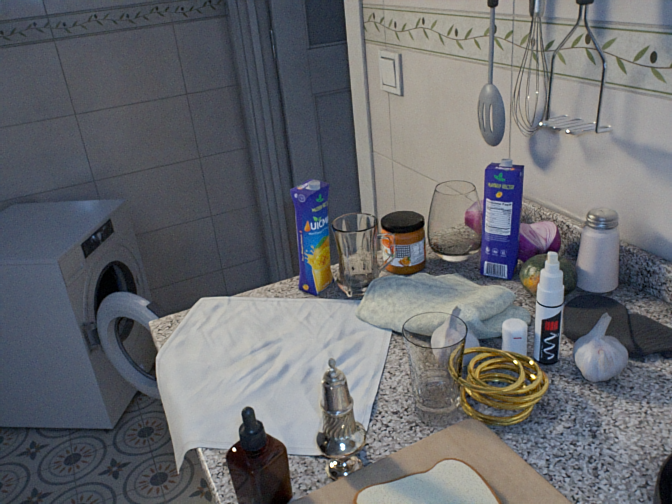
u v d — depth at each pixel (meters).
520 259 0.899
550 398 0.654
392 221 0.906
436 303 0.781
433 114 1.199
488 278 0.890
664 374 0.671
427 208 1.318
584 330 0.739
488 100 0.925
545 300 0.667
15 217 2.070
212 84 2.351
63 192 2.259
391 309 0.798
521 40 0.927
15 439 2.024
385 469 0.566
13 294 1.812
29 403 2.007
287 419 0.661
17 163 2.158
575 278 0.808
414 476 0.539
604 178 0.854
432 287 0.818
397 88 1.281
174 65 2.266
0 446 2.000
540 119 0.937
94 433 2.014
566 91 0.874
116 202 2.110
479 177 1.118
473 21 1.016
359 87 1.432
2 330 1.880
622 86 0.786
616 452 0.580
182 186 2.445
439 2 1.085
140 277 2.226
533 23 0.896
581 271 0.825
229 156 2.484
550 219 0.949
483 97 0.933
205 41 2.283
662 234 0.792
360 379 0.710
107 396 1.986
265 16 2.179
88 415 1.998
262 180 2.408
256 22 2.161
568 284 0.801
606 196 0.860
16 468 1.904
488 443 0.583
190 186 2.459
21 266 1.763
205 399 0.702
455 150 1.164
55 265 1.746
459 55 1.074
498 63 0.988
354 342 0.777
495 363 0.677
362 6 1.337
